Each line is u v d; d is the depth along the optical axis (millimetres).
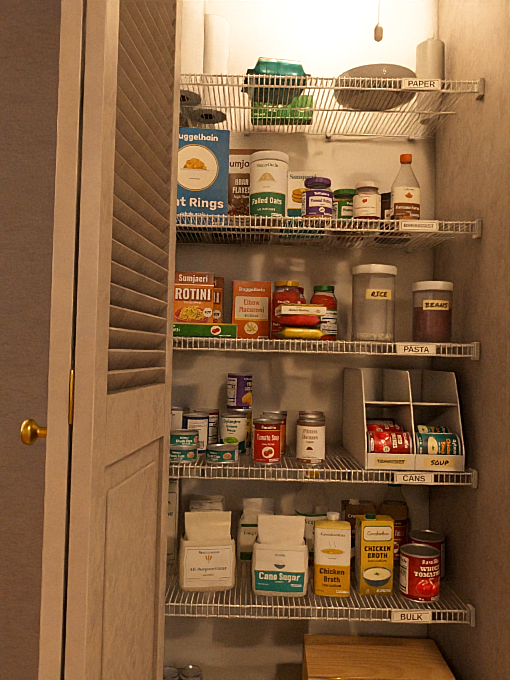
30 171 1144
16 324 1136
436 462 1495
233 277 1903
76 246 792
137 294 956
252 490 1886
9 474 1129
